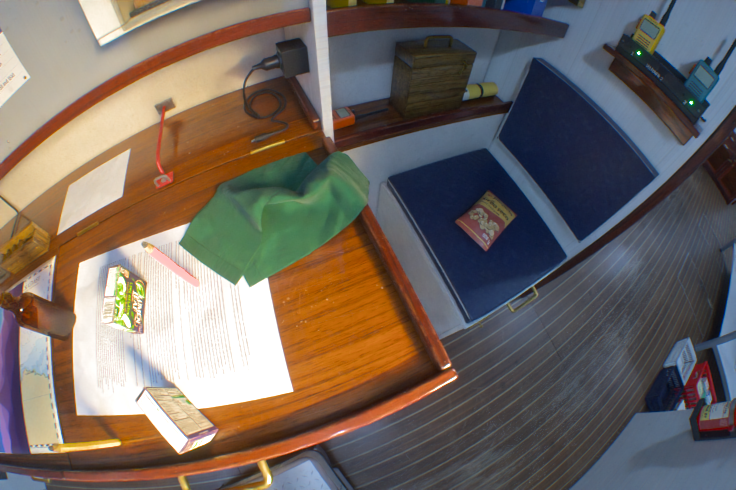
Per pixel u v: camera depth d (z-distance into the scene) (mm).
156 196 449
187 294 362
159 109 532
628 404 856
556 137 681
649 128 408
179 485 730
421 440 896
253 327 345
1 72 114
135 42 235
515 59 732
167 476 215
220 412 288
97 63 221
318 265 390
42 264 367
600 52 445
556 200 774
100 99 258
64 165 469
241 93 600
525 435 871
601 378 952
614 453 696
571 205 718
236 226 410
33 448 178
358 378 319
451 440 890
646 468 453
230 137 519
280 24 315
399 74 698
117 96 444
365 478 821
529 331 1098
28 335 288
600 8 370
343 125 752
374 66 720
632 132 462
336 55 645
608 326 1079
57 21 136
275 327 346
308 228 414
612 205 569
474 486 782
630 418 815
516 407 937
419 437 902
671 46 251
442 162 936
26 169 385
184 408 261
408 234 896
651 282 1187
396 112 804
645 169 433
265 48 549
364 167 860
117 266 303
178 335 332
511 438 872
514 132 844
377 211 1124
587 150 592
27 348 274
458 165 933
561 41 539
